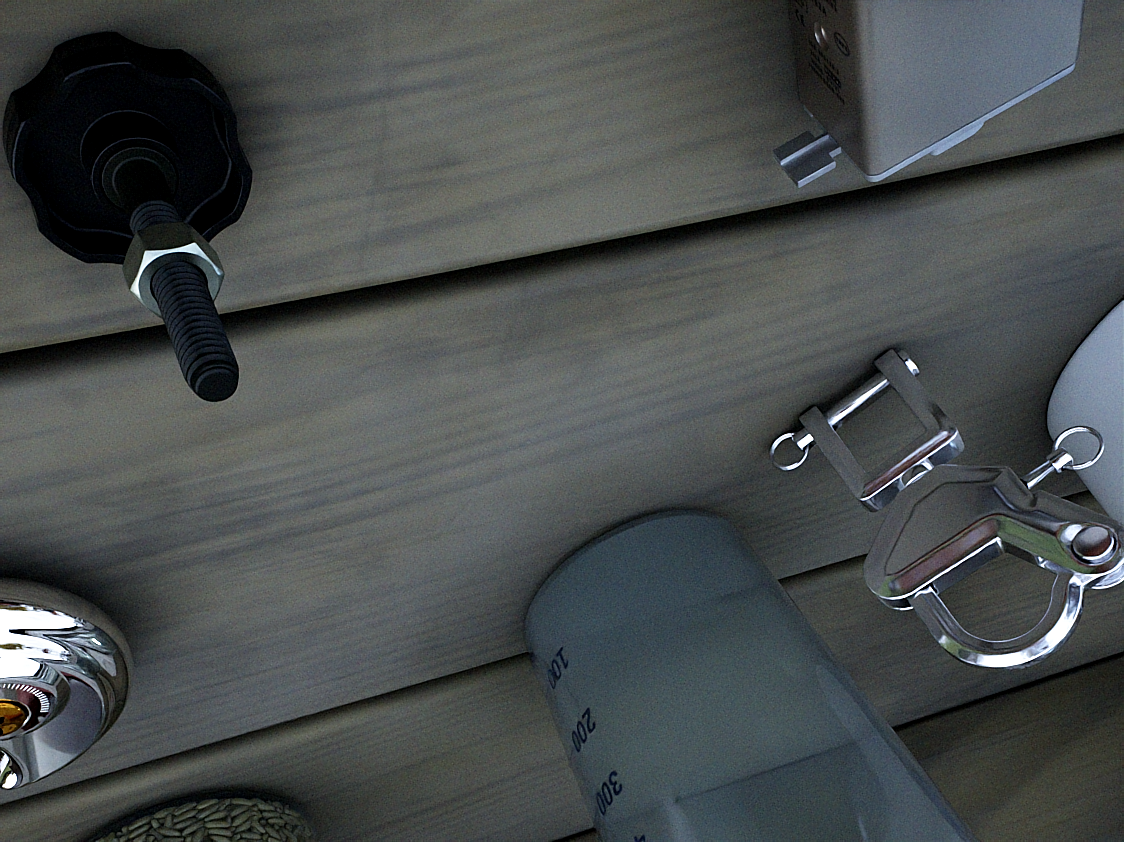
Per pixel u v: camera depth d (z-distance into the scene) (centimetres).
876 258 30.5
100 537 27.8
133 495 27.1
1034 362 36.8
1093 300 35.5
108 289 22.9
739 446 34.4
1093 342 36.4
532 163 24.3
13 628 26.2
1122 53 28.3
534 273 27.0
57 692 27.3
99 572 28.6
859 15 21.1
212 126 20.9
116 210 20.7
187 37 20.0
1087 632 55.4
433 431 29.2
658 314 29.0
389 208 23.8
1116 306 36.0
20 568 27.6
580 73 23.2
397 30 21.2
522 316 27.4
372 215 23.8
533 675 39.7
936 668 52.1
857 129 23.4
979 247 31.7
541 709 41.7
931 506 31.1
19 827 35.3
